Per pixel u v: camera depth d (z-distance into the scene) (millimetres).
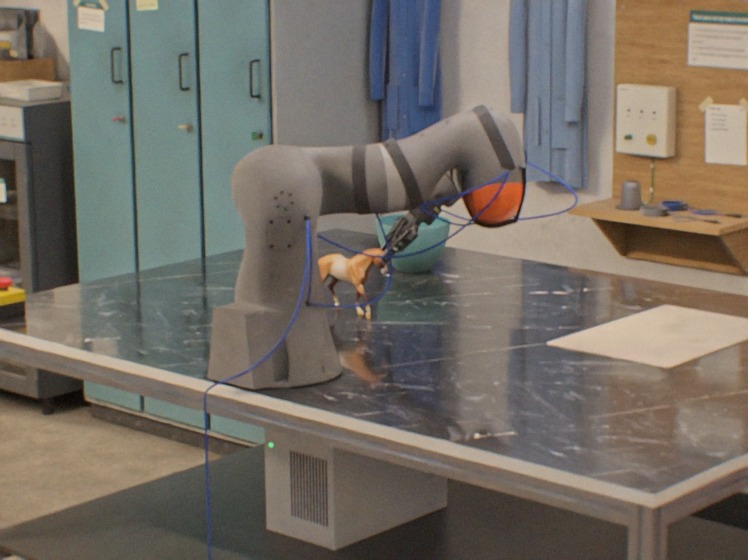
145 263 5749
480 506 4531
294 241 3545
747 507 4974
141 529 4397
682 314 4126
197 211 5550
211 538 4334
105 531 4386
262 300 3590
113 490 5398
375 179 3588
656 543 3012
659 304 4232
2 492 5390
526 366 3725
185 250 5615
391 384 3606
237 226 5445
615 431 3295
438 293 4361
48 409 6140
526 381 3617
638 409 3426
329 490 4227
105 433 5940
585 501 3089
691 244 4948
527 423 3347
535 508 4513
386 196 3599
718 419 3360
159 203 5658
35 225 5955
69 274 6082
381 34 5443
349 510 4269
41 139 5922
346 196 3631
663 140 4898
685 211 4879
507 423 3349
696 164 4896
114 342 3944
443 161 3614
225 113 5399
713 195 4877
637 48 4958
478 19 5318
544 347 3868
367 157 3603
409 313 4171
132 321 4123
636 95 4930
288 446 4293
